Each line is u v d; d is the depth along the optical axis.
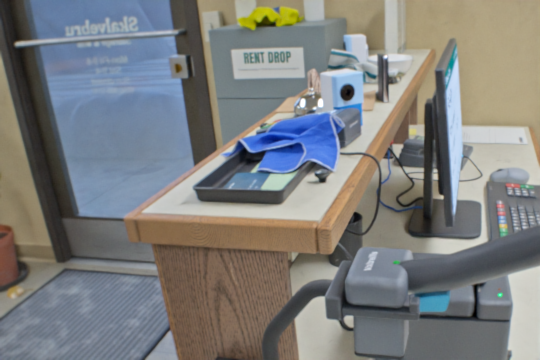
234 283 0.737
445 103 1.003
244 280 0.731
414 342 0.825
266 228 0.669
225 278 0.736
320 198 0.733
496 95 2.121
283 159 0.848
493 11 1.992
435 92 1.103
